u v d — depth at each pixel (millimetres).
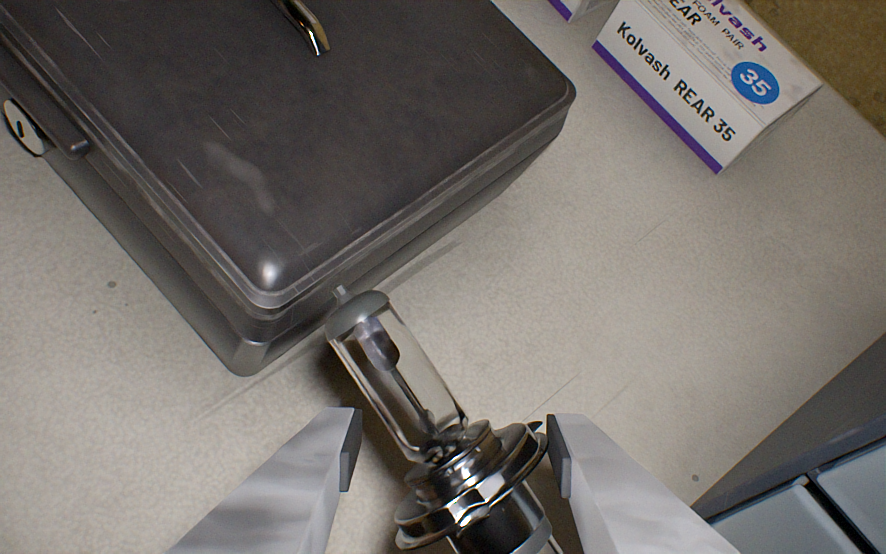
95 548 341
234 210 322
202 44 350
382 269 379
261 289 316
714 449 425
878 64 616
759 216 496
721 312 461
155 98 334
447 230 424
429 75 372
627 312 446
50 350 368
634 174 487
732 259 478
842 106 550
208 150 330
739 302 467
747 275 476
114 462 355
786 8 642
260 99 345
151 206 331
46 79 338
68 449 353
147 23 347
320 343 398
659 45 486
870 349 459
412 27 381
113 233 387
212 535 156
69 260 386
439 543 373
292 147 340
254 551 149
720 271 472
